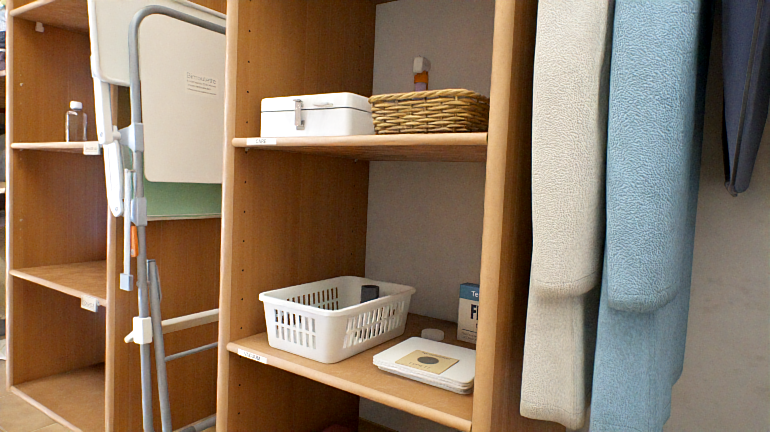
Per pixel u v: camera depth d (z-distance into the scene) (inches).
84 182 74.77
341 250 53.64
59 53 70.80
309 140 35.92
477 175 49.91
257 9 41.98
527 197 31.63
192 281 60.70
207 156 55.24
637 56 22.56
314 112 37.82
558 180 25.08
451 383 33.31
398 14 54.70
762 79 23.23
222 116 57.07
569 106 24.41
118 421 54.21
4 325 90.86
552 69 24.71
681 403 40.41
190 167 53.42
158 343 49.06
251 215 42.98
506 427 31.33
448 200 51.79
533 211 26.44
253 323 44.02
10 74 66.21
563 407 27.31
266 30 42.95
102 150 60.77
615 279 24.29
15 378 69.06
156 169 50.20
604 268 25.69
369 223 57.56
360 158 52.09
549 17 24.82
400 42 54.63
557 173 25.08
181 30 53.02
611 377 25.39
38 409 63.85
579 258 25.42
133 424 55.67
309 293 46.13
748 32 19.88
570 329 26.72
